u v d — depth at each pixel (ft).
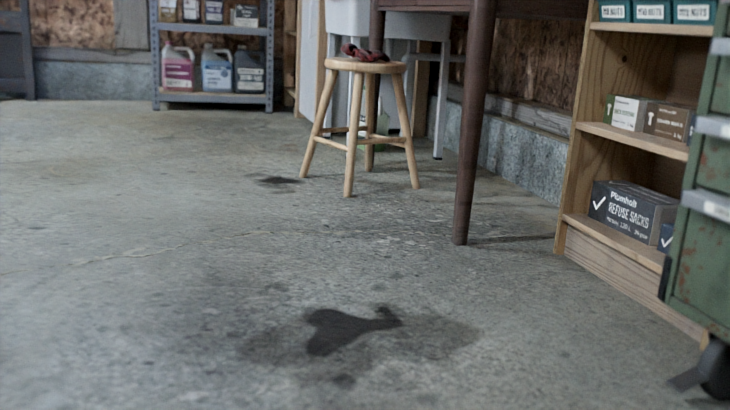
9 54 12.719
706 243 3.441
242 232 6.040
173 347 3.920
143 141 9.795
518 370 3.909
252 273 5.106
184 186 7.470
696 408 3.626
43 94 13.376
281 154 9.504
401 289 4.983
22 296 4.462
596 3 5.380
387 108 11.534
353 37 9.027
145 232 5.875
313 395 3.516
